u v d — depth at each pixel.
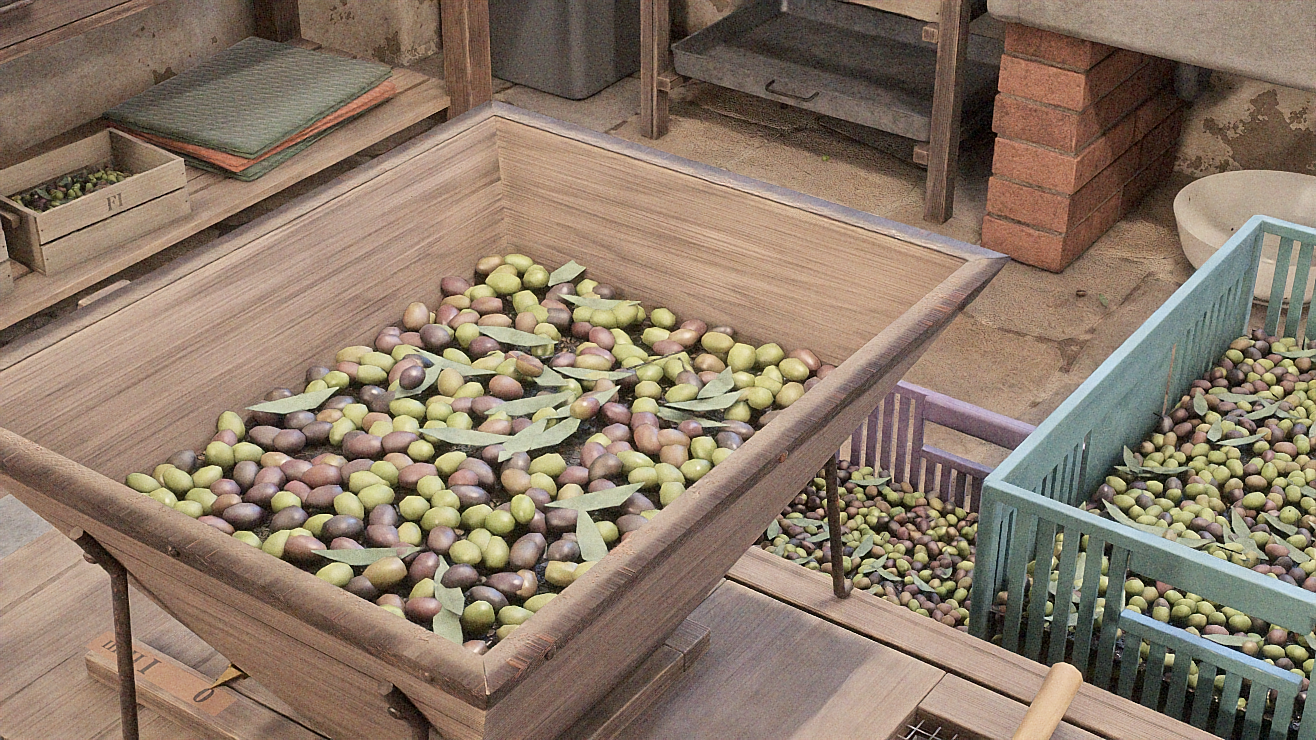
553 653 0.912
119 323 1.156
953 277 1.194
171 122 3.504
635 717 1.287
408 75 3.835
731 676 1.325
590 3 4.175
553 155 1.369
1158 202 3.874
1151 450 1.677
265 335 1.228
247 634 1.079
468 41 3.663
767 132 4.149
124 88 3.809
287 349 1.238
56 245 3.131
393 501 1.125
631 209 1.336
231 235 1.237
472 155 1.374
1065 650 1.492
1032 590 1.465
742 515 1.125
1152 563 1.387
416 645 0.897
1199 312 1.735
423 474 1.128
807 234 1.269
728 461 1.025
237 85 3.646
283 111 3.546
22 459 1.024
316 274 1.263
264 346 1.226
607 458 1.137
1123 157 3.696
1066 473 1.574
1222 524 1.577
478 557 1.063
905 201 3.885
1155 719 1.295
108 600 1.393
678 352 1.246
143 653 1.315
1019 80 3.491
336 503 1.105
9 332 3.431
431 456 1.154
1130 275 3.623
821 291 1.262
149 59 3.839
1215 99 3.899
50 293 3.096
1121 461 1.688
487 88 3.751
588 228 1.352
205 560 0.959
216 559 0.952
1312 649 1.468
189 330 1.190
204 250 1.220
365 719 1.106
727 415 1.201
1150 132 3.782
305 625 0.965
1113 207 3.746
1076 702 1.309
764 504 1.172
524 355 1.223
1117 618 1.430
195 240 3.727
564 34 4.201
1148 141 3.782
